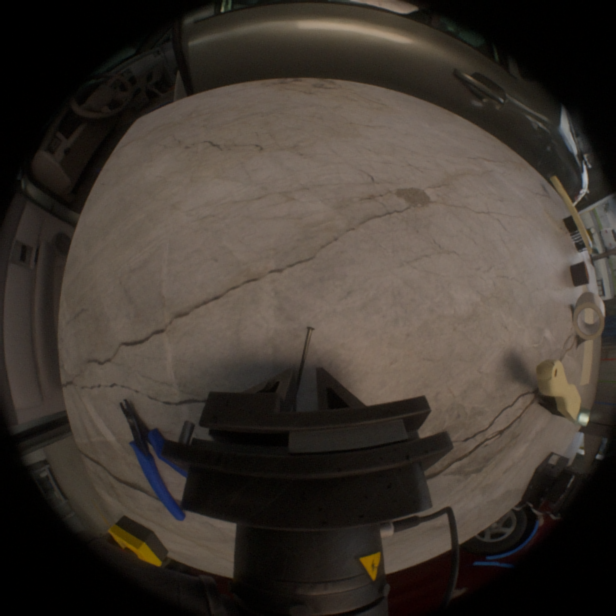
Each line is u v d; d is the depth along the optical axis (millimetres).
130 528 83
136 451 115
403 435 57
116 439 125
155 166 160
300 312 150
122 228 150
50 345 293
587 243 152
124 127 633
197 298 147
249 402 72
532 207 191
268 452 61
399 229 161
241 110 175
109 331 138
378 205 163
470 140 196
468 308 157
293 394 110
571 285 184
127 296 143
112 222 150
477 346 154
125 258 147
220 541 116
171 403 136
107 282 143
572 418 88
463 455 142
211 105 177
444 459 141
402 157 173
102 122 314
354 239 158
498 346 156
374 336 150
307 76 245
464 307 157
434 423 145
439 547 120
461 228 167
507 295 163
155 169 160
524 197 191
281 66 211
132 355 138
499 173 191
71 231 476
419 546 122
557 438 146
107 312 140
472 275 161
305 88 187
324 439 60
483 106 203
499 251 168
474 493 135
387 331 151
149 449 128
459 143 190
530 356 157
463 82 161
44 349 248
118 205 153
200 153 163
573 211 152
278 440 68
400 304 154
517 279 167
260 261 152
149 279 146
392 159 172
